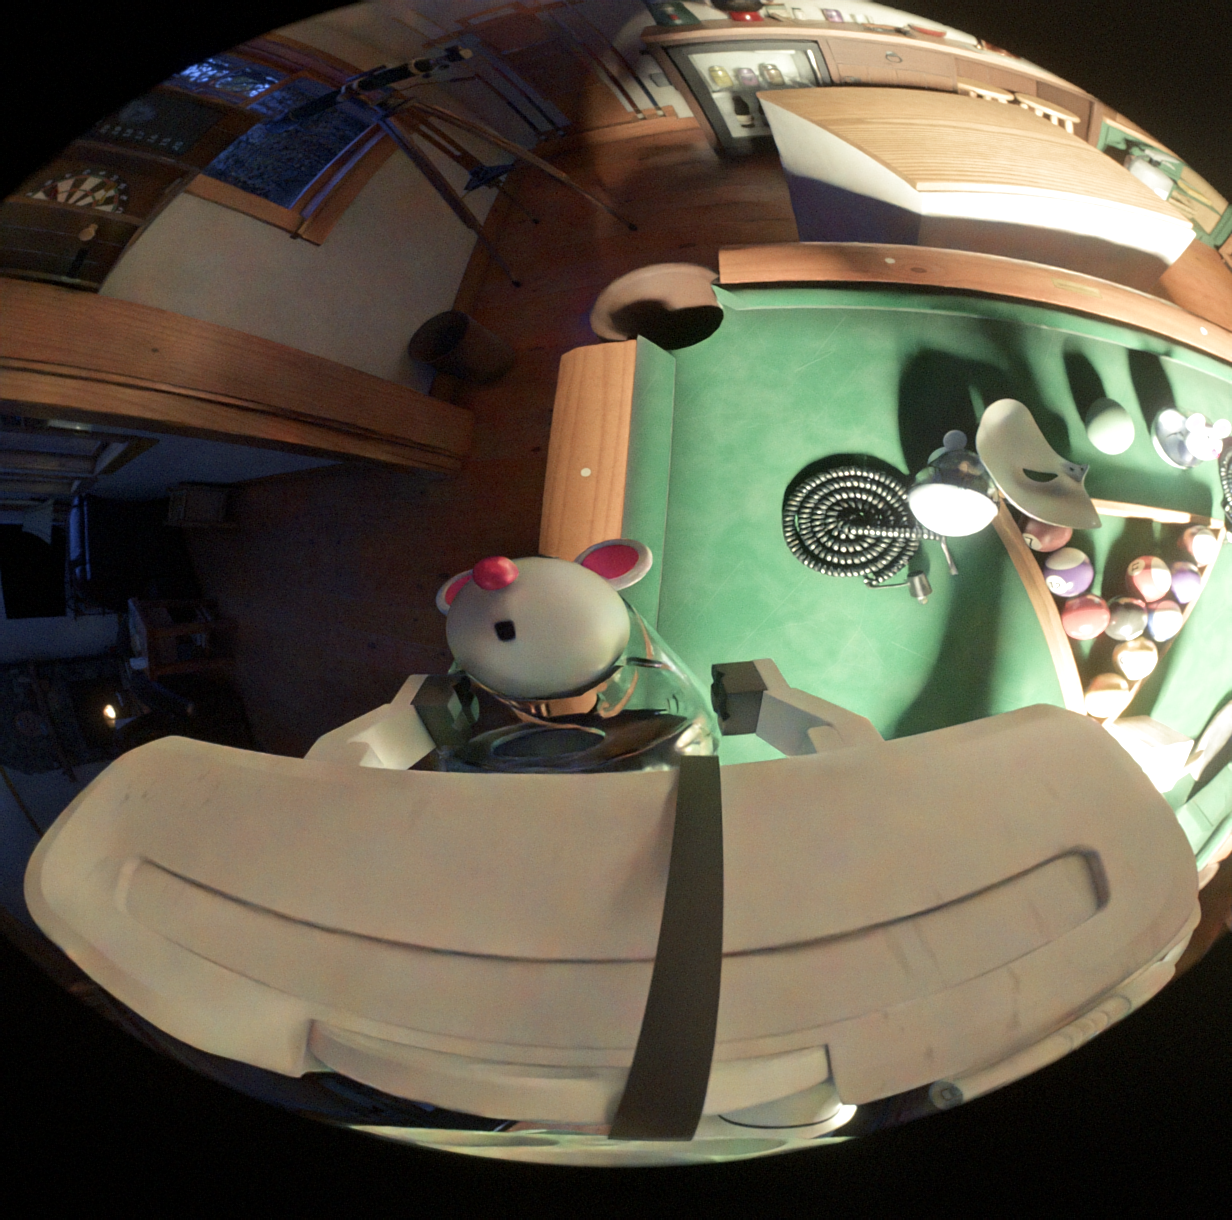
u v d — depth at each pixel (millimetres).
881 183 388
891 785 54
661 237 1248
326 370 945
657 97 881
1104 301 230
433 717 100
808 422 431
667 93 840
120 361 459
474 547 1521
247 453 1349
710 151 1132
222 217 522
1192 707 235
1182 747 182
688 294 488
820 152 444
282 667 2045
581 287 1366
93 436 763
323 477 1858
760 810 54
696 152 1155
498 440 1483
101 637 3530
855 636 420
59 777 2338
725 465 464
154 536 2372
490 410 1497
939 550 387
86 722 2899
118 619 3787
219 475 1809
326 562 1842
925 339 373
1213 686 220
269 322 844
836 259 358
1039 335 315
